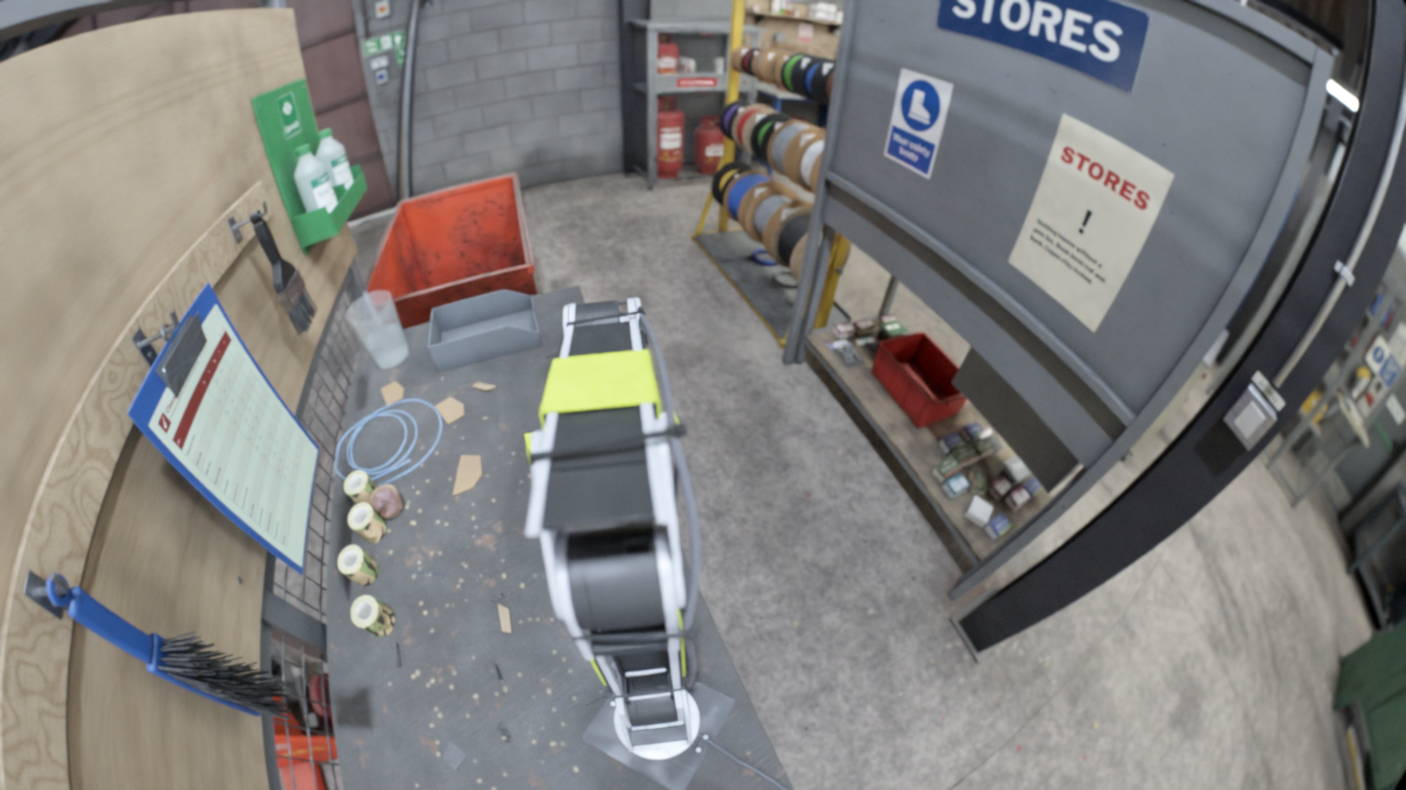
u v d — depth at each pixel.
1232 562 1.259
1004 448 1.666
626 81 3.493
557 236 3.202
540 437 0.224
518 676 0.501
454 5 2.490
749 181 2.516
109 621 0.107
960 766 0.972
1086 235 0.741
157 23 0.156
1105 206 0.671
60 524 0.097
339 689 0.434
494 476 0.725
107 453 0.175
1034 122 0.760
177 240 0.313
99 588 0.127
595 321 0.393
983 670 1.203
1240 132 0.309
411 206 1.914
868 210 1.438
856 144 1.377
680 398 2.091
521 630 0.548
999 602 1.138
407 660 0.490
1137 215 0.603
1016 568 1.474
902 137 1.176
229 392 0.365
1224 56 0.265
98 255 0.172
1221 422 0.470
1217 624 1.052
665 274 2.835
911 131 1.134
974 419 1.780
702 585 1.478
